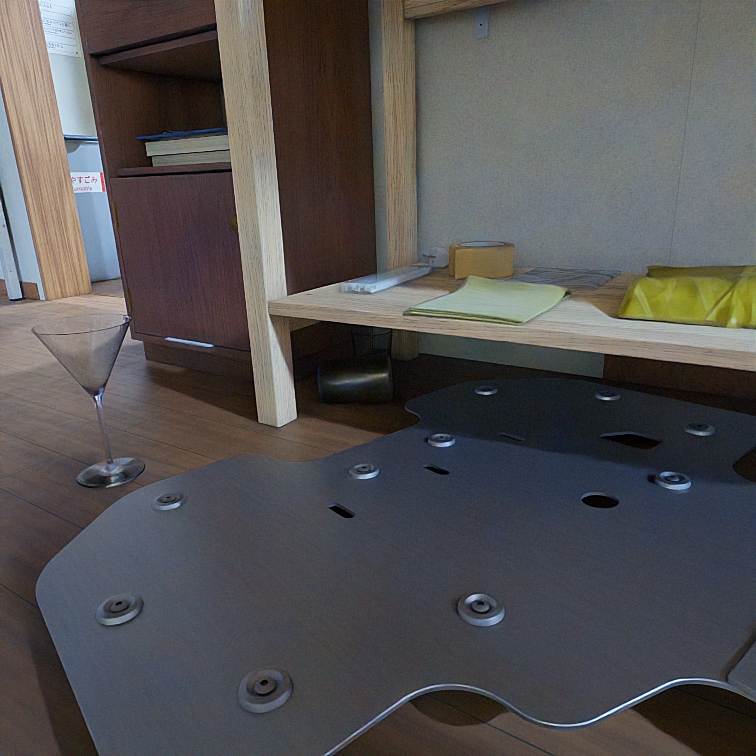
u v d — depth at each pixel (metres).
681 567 0.502
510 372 1.172
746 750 0.393
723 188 0.934
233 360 1.185
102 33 1.097
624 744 0.400
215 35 0.983
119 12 1.059
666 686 0.385
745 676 0.382
